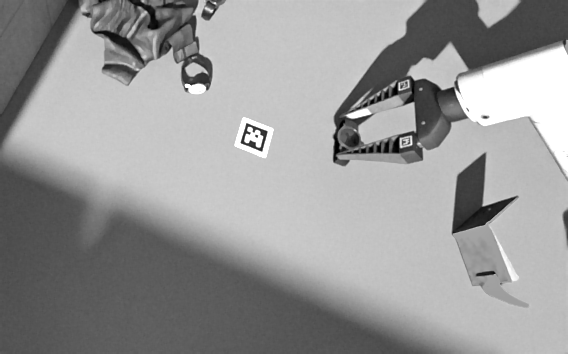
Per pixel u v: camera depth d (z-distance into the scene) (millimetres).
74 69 973
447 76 1000
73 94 947
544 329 781
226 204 857
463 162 912
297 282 800
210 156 898
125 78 947
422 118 776
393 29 1051
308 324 771
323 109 953
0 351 737
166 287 789
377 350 758
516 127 951
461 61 1019
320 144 918
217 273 802
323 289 797
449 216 862
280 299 787
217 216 846
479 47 1037
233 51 1008
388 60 1013
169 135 914
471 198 879
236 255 817
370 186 883
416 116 787
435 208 868
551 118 671
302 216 852
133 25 998
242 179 879
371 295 795
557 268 827
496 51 1034
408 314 784
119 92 953
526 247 842
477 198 880
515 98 689
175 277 797
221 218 845
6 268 793
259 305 782
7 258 800
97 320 762
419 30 1052
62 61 981
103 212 842
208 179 877
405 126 942
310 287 798
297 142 918
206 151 902
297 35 1033
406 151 757
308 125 935
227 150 905
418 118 782
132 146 901
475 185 891
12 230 822
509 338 773
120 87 958
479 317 786
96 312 768
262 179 881
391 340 765
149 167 883
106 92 952
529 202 880
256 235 834
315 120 941
